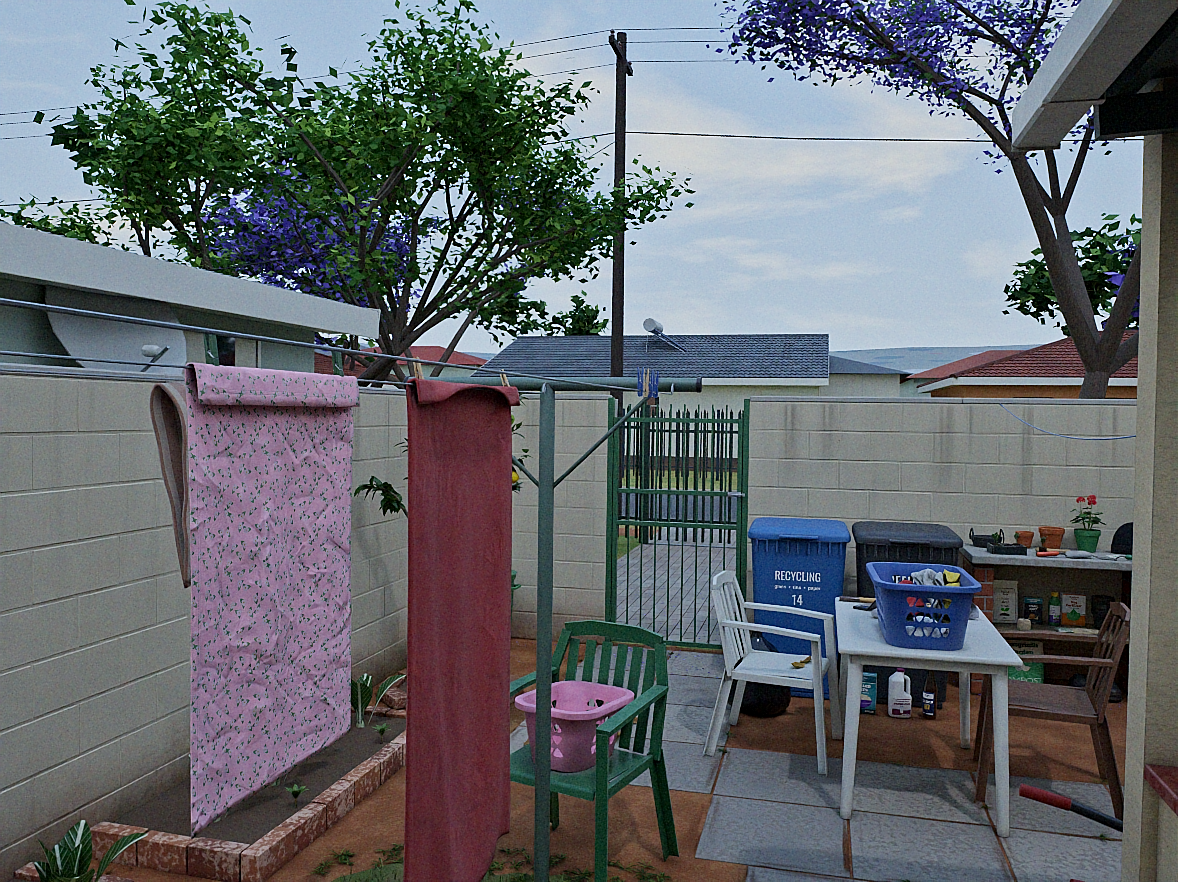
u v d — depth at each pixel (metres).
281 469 1.470
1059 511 5.820
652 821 3.729
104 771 3.418
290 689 1.514
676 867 3.350
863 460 6.113
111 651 3.444
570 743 3.094
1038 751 4.565
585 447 6.586
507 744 2.562
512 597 6.458
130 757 3.550
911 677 5.233
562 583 6.648
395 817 3.731
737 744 4.622
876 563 4.216
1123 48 1.466
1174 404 1.855
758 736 4.742
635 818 3.755
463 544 2.223
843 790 3.766
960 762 4.409
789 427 6.227
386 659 5.660
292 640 1.520
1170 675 1.867
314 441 1.565
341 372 1.624
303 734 1.549
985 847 3.522
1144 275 1.941
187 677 3.866
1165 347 1.857
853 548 6.142
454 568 2.178
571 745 3.095
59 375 3.182
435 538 2.077
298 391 1.480
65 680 3.232
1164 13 1.336
